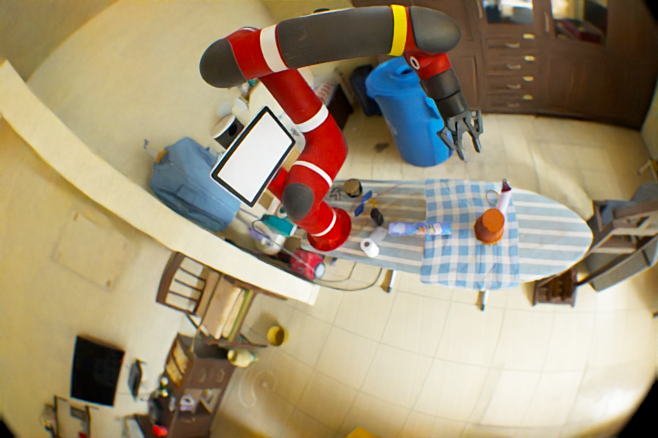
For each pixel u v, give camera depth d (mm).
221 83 349
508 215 553
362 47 280
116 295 1138
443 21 231
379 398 1017
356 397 1086
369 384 1112
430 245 666
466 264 564
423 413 814
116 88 1064
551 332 640
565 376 385
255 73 336
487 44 1143
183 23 1362
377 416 933
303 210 630
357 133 2629
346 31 261
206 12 1505
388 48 277
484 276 511
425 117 1373
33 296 516
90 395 561
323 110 593
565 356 471
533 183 1194
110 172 601
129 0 866
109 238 1139
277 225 950
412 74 1302
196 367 1279
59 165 416
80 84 807
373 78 1544
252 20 1962
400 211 798
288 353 1524
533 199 516
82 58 750
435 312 1199
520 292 926
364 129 2605
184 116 1589
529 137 1365
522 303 880
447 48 266
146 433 757
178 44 1391
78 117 860
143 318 1299
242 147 536
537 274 406
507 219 549
